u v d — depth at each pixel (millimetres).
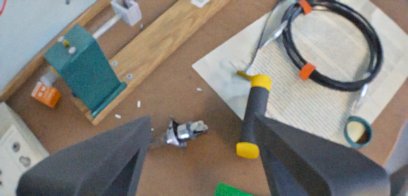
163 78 458
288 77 435
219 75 449
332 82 402
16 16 412
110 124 433
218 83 443
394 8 478
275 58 452
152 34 482
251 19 492
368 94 408
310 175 81
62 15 487
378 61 415
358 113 397
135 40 480
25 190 71
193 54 472
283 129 115
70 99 460
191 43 482
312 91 421
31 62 479
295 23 479
